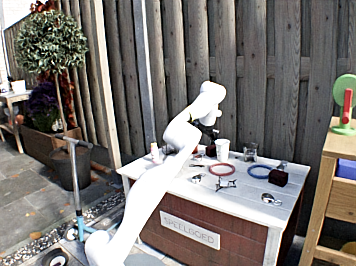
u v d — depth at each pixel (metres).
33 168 2.539
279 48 1.190
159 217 1.232
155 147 1.326
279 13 1.134
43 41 1.660
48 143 2.335
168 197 1.141
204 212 1.028
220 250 1.038
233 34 1.317
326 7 0.994
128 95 1.985
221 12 1.317
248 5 1.215
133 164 1.346
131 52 1.829
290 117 1.260
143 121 1.928
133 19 1.764
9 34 3.376
